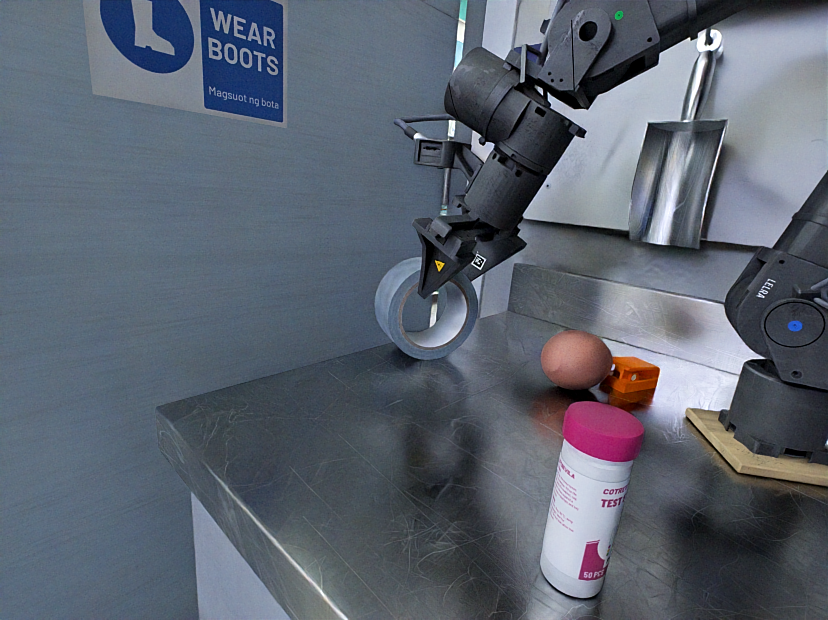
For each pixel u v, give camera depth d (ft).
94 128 1.326
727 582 0.725
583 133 1.196
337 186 2.019
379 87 2.057
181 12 1.415
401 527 0.785
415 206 2.428
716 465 1.061
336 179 2.006
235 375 1.872
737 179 1.567
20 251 1.271
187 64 1.462
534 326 2.097
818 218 0.949
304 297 2.035
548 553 0.690
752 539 0.827
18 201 1.242
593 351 1.325
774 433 1.057
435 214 2.568
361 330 2.356
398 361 1.536
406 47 2.116
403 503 0.845
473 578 0.693
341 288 2.184
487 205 1.304
